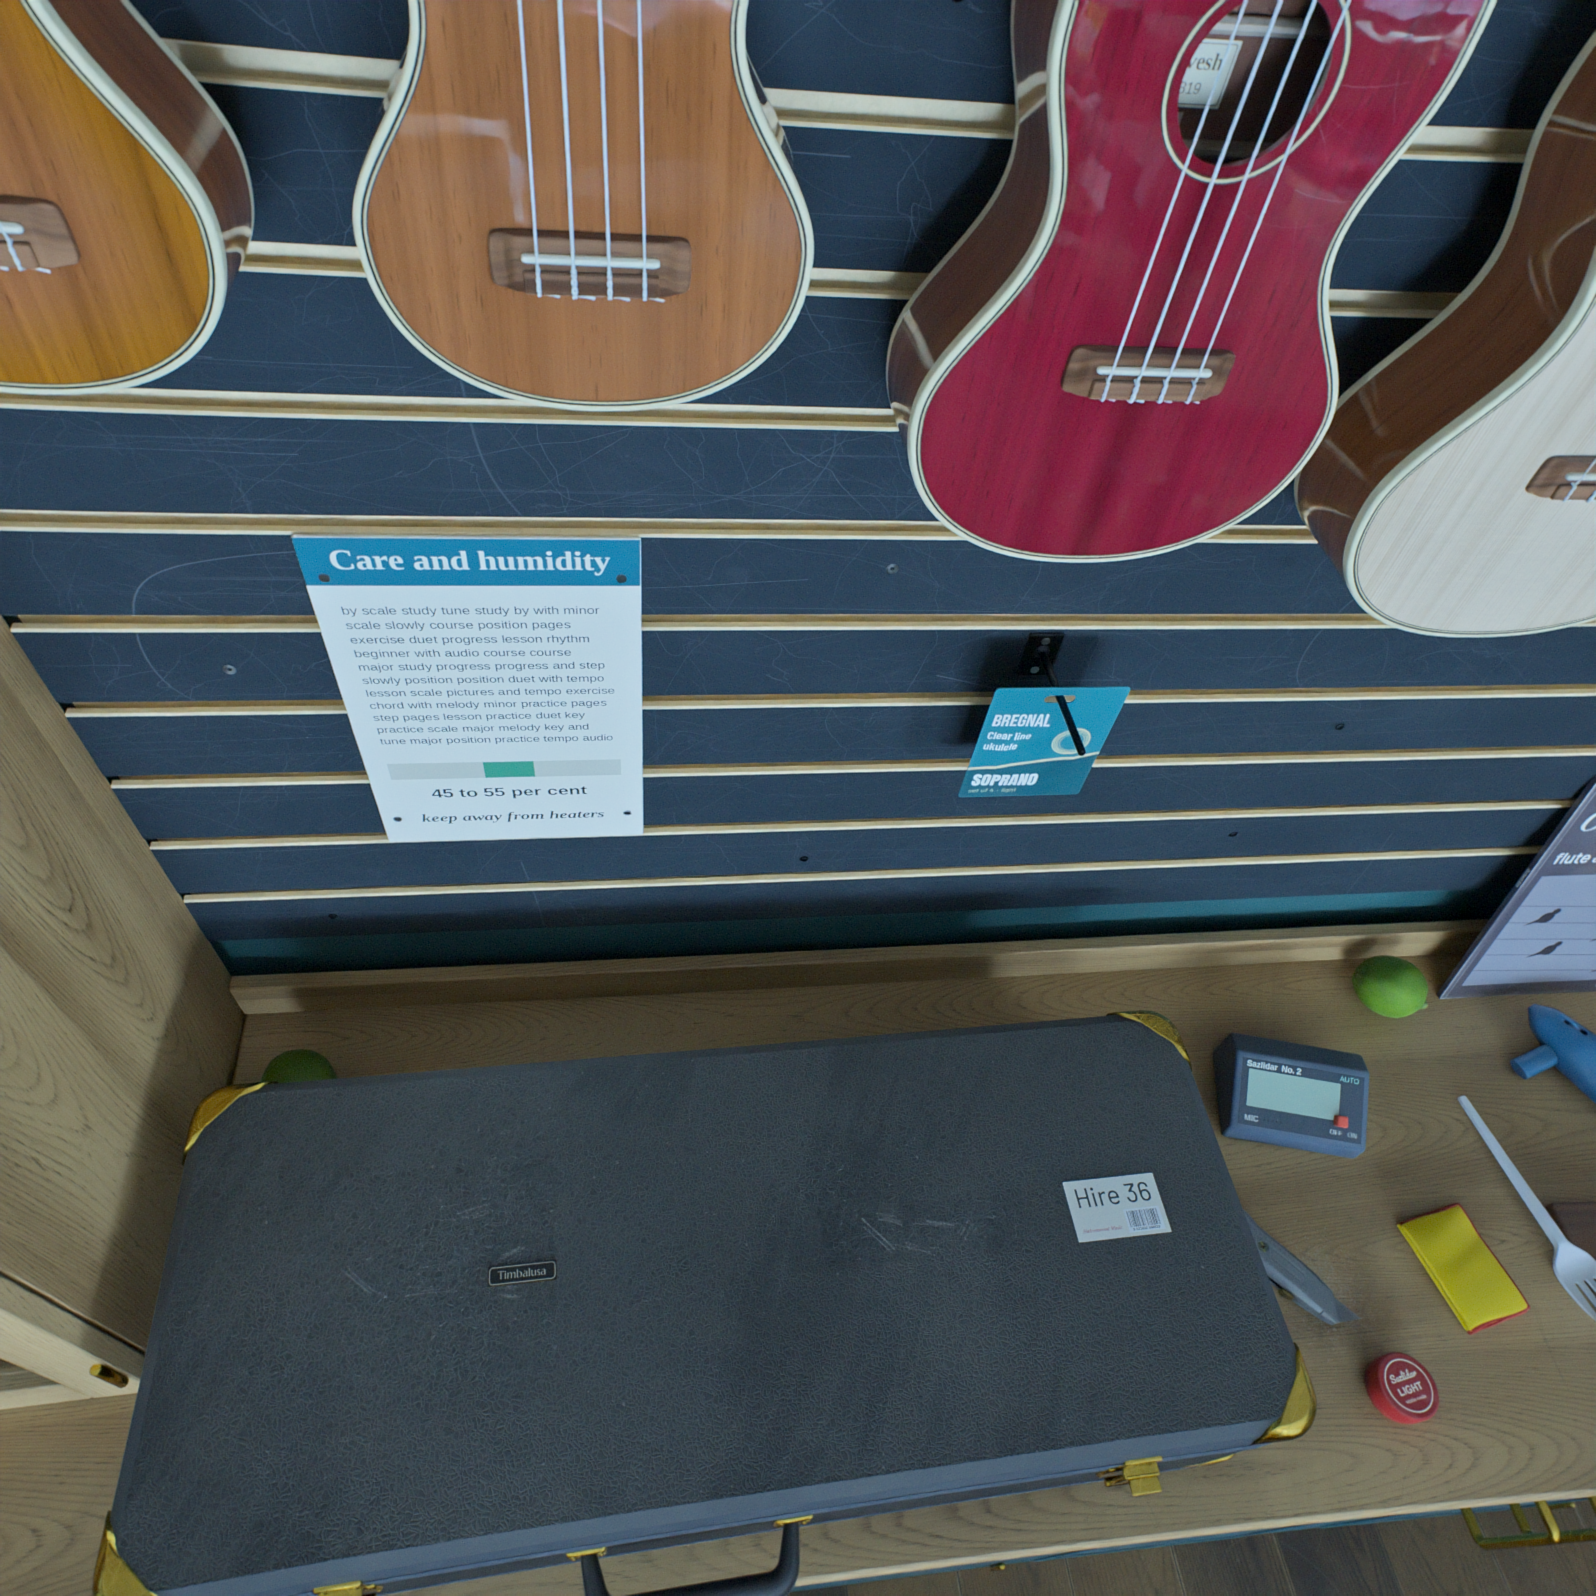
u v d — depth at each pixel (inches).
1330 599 30.11
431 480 24.01
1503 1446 36.10
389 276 16.28
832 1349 30.02
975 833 37.35
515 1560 27.71
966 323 18.23
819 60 18.41
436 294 16.56
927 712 32.05
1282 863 41.22
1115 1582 61.23
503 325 17.03
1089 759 31.38
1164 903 44.21
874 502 25.81
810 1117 33.97
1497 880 44.14
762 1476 28.05
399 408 23.17
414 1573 26.63
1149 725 33.67
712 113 15.12
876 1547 32.59
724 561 26.73
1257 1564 62.48
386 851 34.56
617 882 37.64
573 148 15.25
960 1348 30.37
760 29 17.96
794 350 22.51
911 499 25.85
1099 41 15.04
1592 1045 43.73
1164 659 31.33
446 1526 26.77
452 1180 31.72
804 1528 32.69
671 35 14.38
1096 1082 35.65
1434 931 45.97
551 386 17.89
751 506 25.51
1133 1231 32.81
